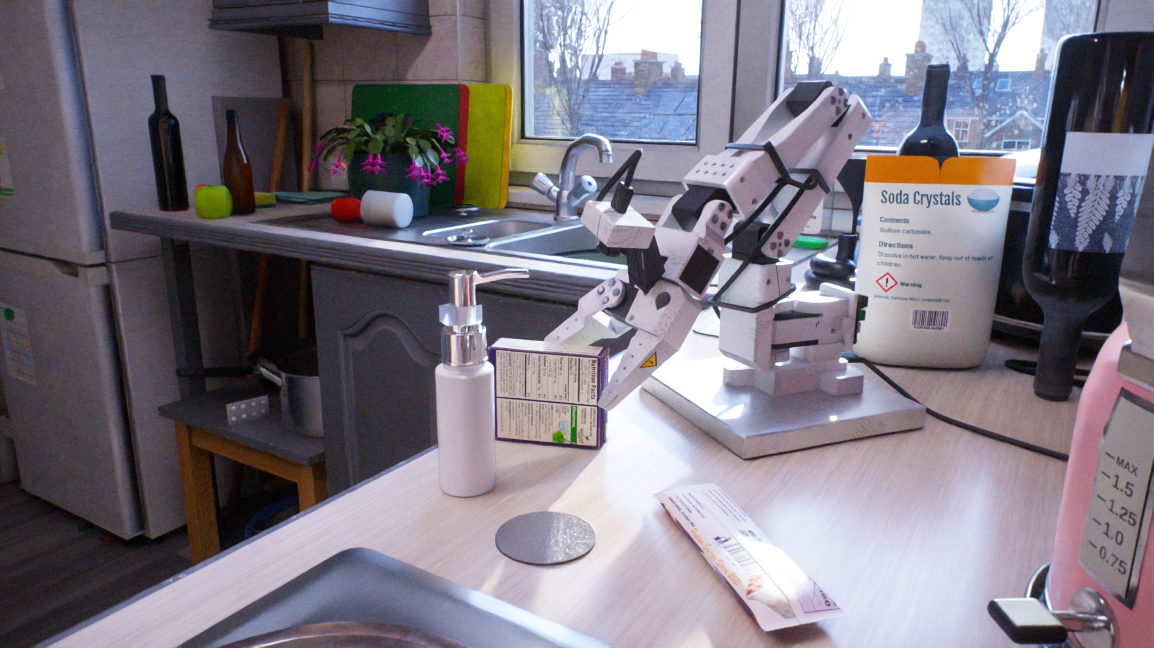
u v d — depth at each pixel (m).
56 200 1.877
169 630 0.377
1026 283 0.684
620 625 0.384
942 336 0.759
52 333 2.022
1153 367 0.284
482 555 0.442
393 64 2.089
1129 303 0.286
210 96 2.068
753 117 1.700
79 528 2.209
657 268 0.549
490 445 0.508
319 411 1.713
